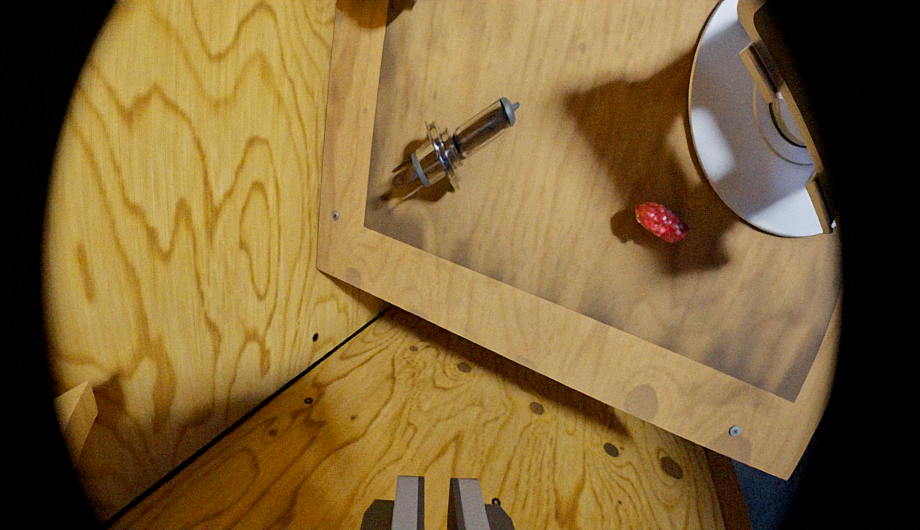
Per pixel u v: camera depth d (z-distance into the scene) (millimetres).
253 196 247
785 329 190
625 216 216
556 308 248
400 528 66
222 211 227
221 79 198
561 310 247
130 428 198
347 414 329
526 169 234
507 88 227
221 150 213
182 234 204
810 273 177
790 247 180
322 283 352
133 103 156
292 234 295
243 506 233
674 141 195
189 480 236
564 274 241
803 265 178
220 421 272
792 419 197
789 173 169
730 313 203
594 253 229
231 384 274
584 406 416
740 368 207
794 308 185
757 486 1051
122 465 195
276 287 294
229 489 240
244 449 271
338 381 364
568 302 244
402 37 246
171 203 192
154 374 208
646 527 284
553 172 228
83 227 149
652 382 233
